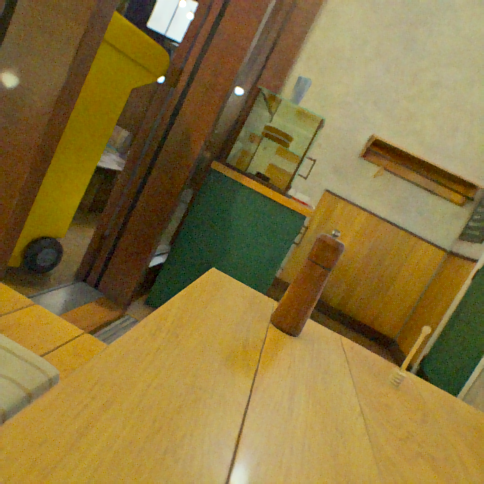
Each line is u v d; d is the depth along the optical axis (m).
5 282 2.027
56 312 1.978
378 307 4.536
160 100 2.255
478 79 4.192
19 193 1.067
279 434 0.397
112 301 2.395
